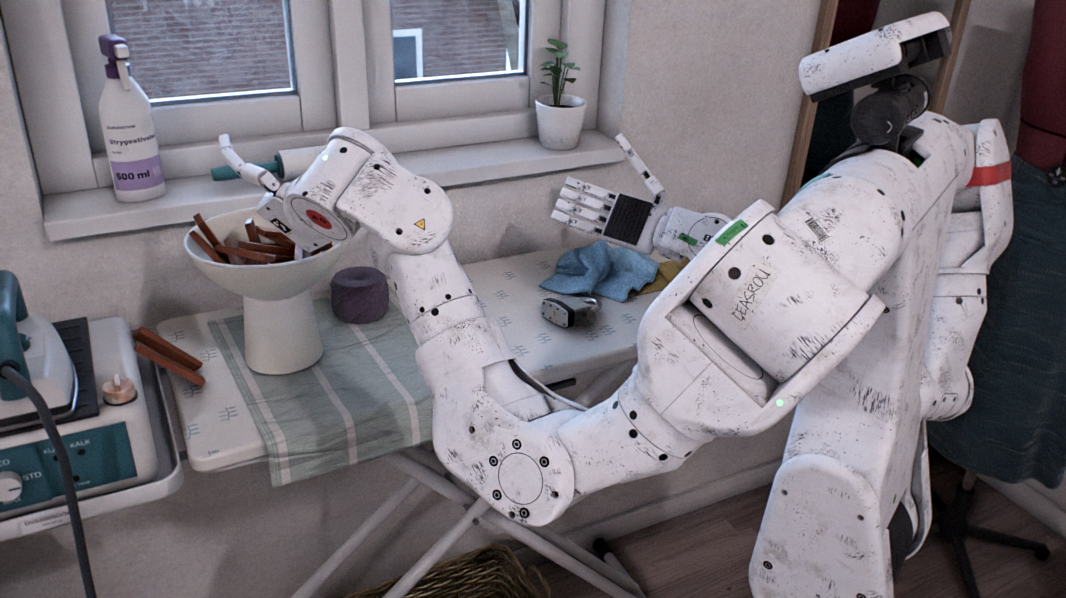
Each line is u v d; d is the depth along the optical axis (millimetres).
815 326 670
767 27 1727
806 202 727
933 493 2341
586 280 1481
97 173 1348
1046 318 1764
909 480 1041
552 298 1408
